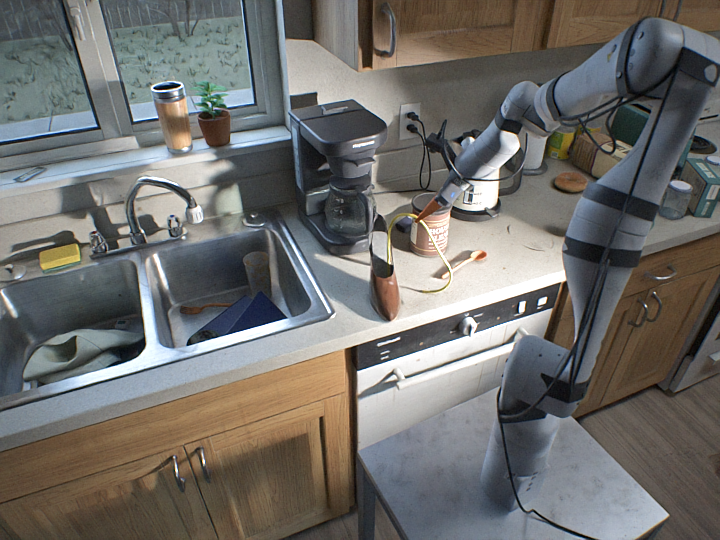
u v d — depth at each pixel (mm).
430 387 1431
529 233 1460
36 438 961
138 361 1075
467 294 1249
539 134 889
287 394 1204
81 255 1378
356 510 1758
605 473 913
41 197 1327
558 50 1707
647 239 1436
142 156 1393
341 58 1216
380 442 969
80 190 1357
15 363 1261
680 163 1697
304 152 1338
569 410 686
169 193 1445
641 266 1504
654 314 1716
